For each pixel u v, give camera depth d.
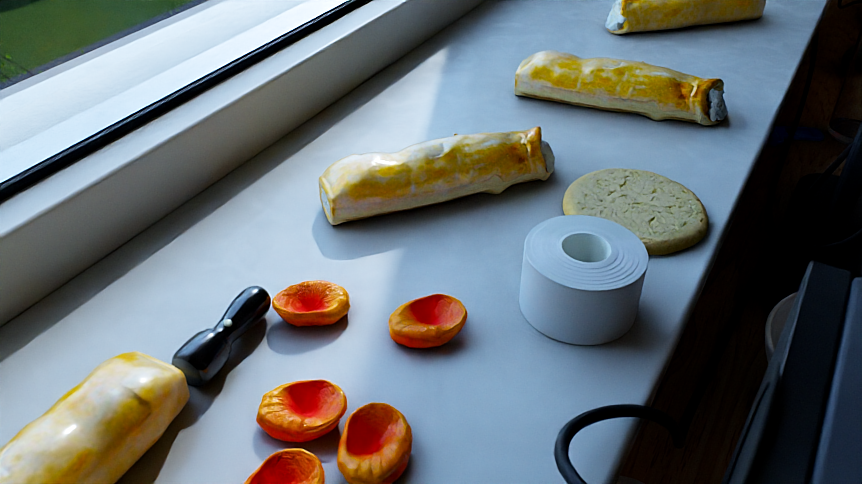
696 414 0.510
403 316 0.390
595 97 0.584
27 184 0.417
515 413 0.355
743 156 0.543
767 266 0.636
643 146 0.553
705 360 0.549
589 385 0.369
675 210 0.473
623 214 0.469
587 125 0.577
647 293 0.424
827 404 0.190
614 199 0.482
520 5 0.779
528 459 0.335
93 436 0.306
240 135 0.517
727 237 0.668
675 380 0.534
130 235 0.458
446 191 0.478
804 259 0.624
